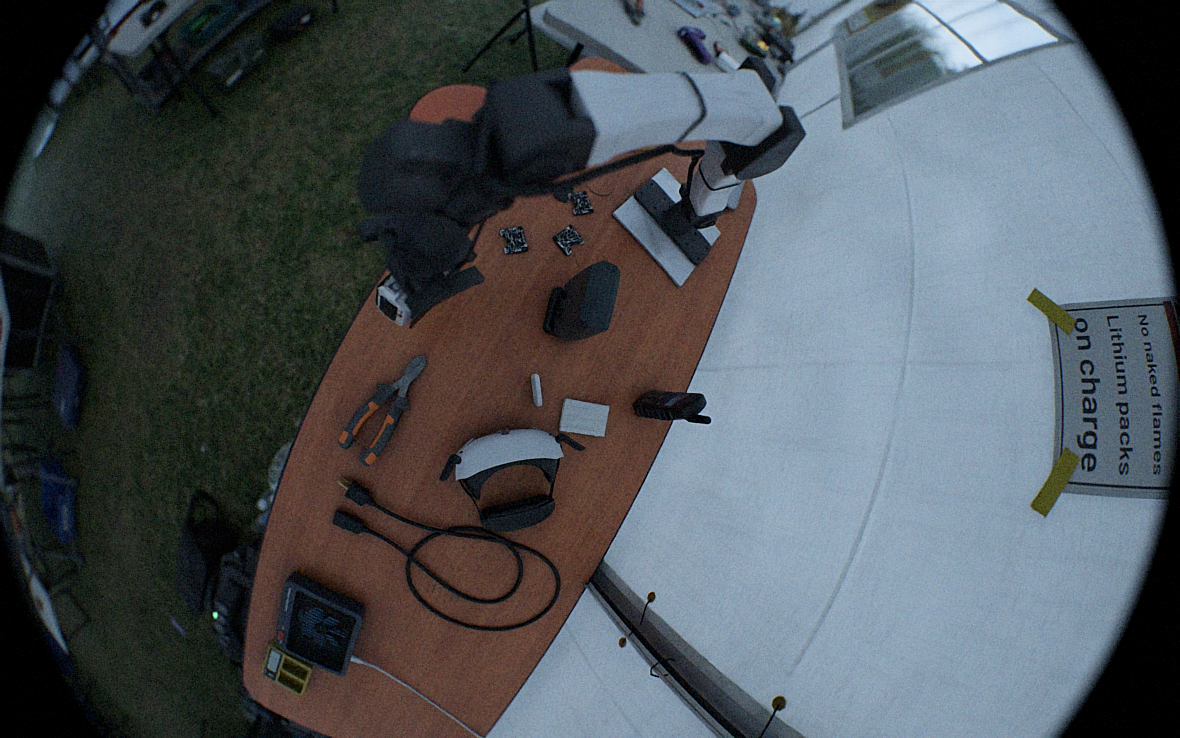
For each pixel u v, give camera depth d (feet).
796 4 3.303
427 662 1.588
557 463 1.798
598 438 2.024
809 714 0.625
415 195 0.665
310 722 1.153
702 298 2.322
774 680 0.834
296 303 3.268
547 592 1.894
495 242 1.814
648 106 0.655
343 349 1.521
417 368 1.634
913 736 0.265
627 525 2.180
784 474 1.394
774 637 0.965
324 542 1.433
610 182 2.077
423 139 0.581
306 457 1.428
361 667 1.417
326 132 3.246
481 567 1.756
